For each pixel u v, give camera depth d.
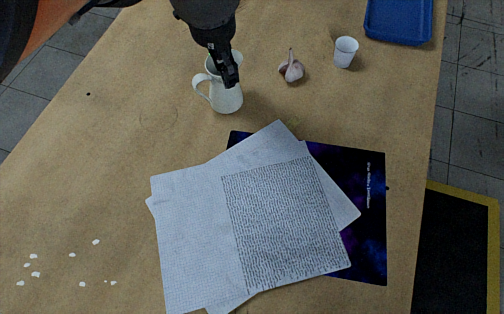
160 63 0.802
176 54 0.816
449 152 1.662
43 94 1.848
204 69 0.793
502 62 1.935
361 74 0.782
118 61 0.806
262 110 0.736
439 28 0.852
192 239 0.603
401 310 0.548
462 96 1.823
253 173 0.662
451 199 1.542
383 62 0.799
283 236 0.603
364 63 0.798
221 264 0.581
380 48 0.821
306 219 0.618
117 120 0.726
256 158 0.678
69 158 0.683
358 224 0.615
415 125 0.715
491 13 2.128
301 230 0.608
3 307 0.554
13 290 0.566
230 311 0.549
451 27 2.072
